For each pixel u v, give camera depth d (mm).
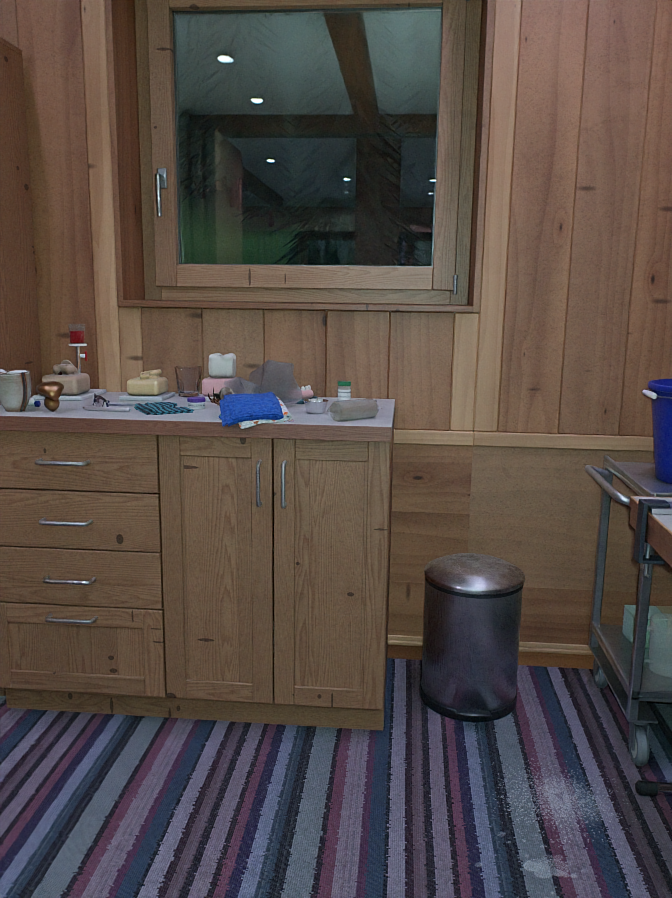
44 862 1645
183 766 1986
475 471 2457
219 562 2039
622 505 2438
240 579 2043
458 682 2200
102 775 1944
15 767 1971
